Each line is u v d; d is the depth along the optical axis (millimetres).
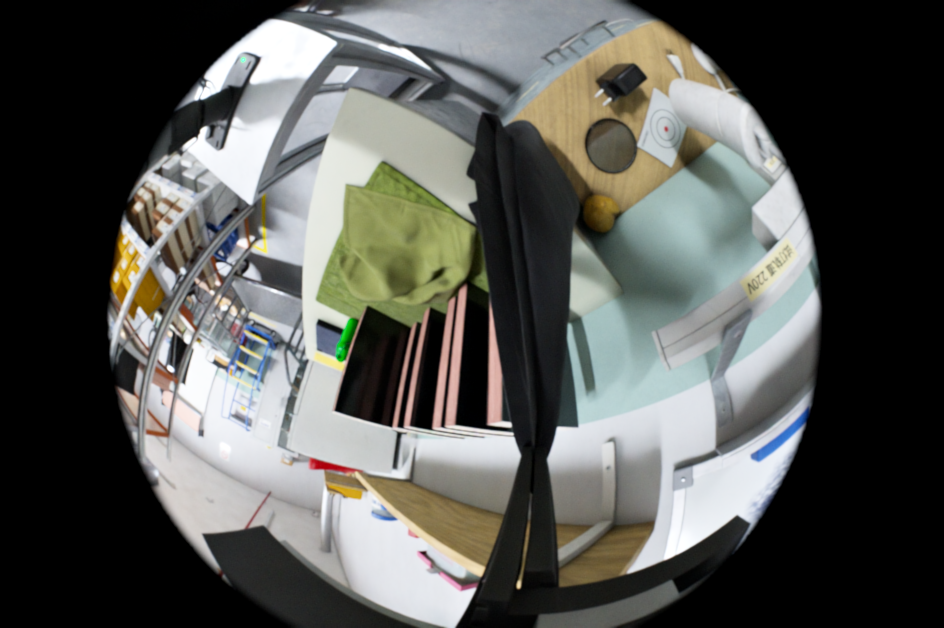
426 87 531
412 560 435
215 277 870
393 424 341
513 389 96
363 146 177
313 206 234
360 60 136
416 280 328
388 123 158
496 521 284
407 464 751
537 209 133
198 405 1529
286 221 1177
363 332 381
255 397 2503
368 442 785
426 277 317
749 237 111
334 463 682
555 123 257
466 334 288
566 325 112
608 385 302
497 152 154
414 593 318
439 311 408
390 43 325
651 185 298
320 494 2418
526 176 150
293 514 1653
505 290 116
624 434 243
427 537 205
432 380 336
